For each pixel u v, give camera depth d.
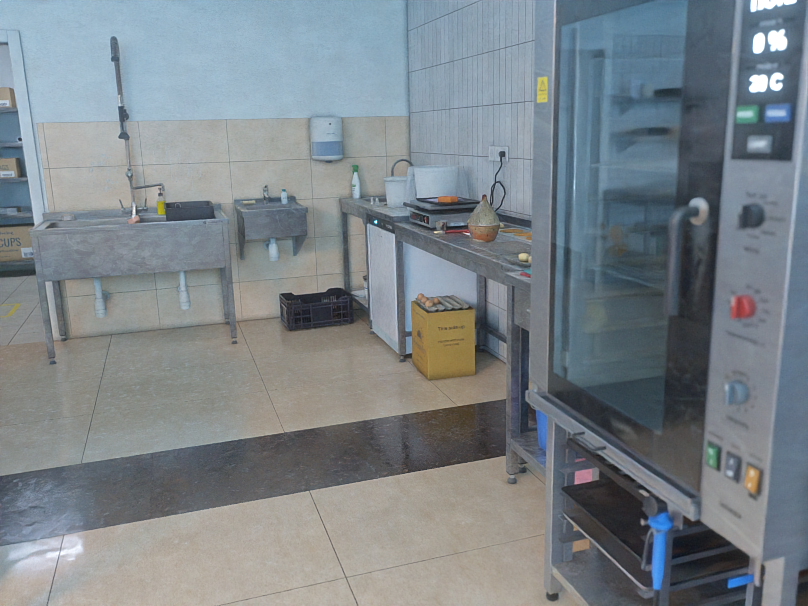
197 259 4.806
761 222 1.190
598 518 1.964
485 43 4.277
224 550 2.519
